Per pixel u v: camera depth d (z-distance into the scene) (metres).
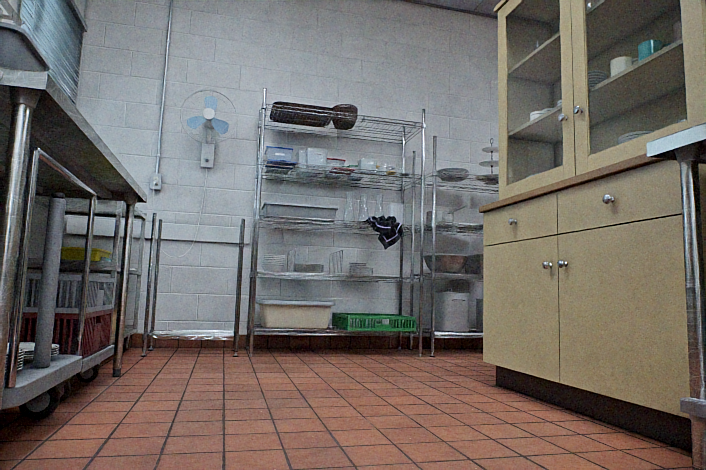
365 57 4.173
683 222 1.247
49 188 2.413
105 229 3.504
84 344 1.846
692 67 1.520
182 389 2.106
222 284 3.687
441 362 3.230
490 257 2.459
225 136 3.808
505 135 2.558
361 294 3.946
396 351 3.780
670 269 1.454
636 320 1.564
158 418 1.626
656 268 1.503
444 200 4.215
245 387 2.196
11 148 1.096
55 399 1.574
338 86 4.084
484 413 1.844
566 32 2.124
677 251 1.435
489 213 2.494
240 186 3.797
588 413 1.838
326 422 1.649
